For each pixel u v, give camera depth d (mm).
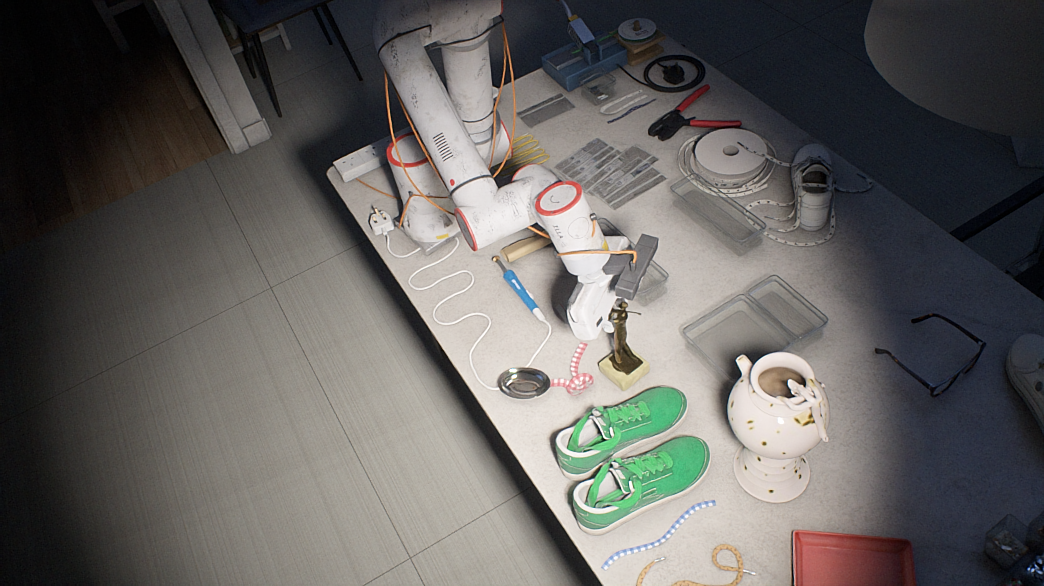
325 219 3241
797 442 1270
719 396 1588
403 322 2845
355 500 2436
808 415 1266
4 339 3090
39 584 2413
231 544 2405
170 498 2536
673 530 1433
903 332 1616
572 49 2286
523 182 1441
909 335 1609
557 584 2187
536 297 1814
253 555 2372
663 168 2013
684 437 1494
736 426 1315
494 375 1699
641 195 1966
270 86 3621
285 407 2691
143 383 2847
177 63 4163
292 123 3681
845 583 1324
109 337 3012
